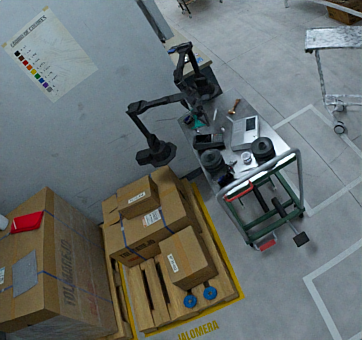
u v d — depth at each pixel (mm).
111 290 2250
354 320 1361
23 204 2255
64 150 2207
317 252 1803
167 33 1881
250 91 3206
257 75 3333
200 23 5177
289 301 1690
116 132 2235
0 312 1577
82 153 2275
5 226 2171
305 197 2116
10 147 2033
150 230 2081
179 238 2019
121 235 2179
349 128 2259
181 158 2592
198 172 2766
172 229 2089
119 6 1599
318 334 1436
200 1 6158
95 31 1669
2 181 2214
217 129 1871
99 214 2797
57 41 1633
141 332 2030
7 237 2083
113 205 2429
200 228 2237
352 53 2786
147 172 2597
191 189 2584
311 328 1489
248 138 1622
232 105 1949
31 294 1556
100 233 2678
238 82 3415
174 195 2182
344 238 1751
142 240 2088
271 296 1777
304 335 1482
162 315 1914
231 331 1744
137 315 1998
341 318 1421
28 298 1545
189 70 2278
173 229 2093
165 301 1990
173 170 2663
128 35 1751
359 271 1547
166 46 2824
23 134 2000
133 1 1599
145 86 2041
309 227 1951
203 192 2645
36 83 1777
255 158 1572
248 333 1679
